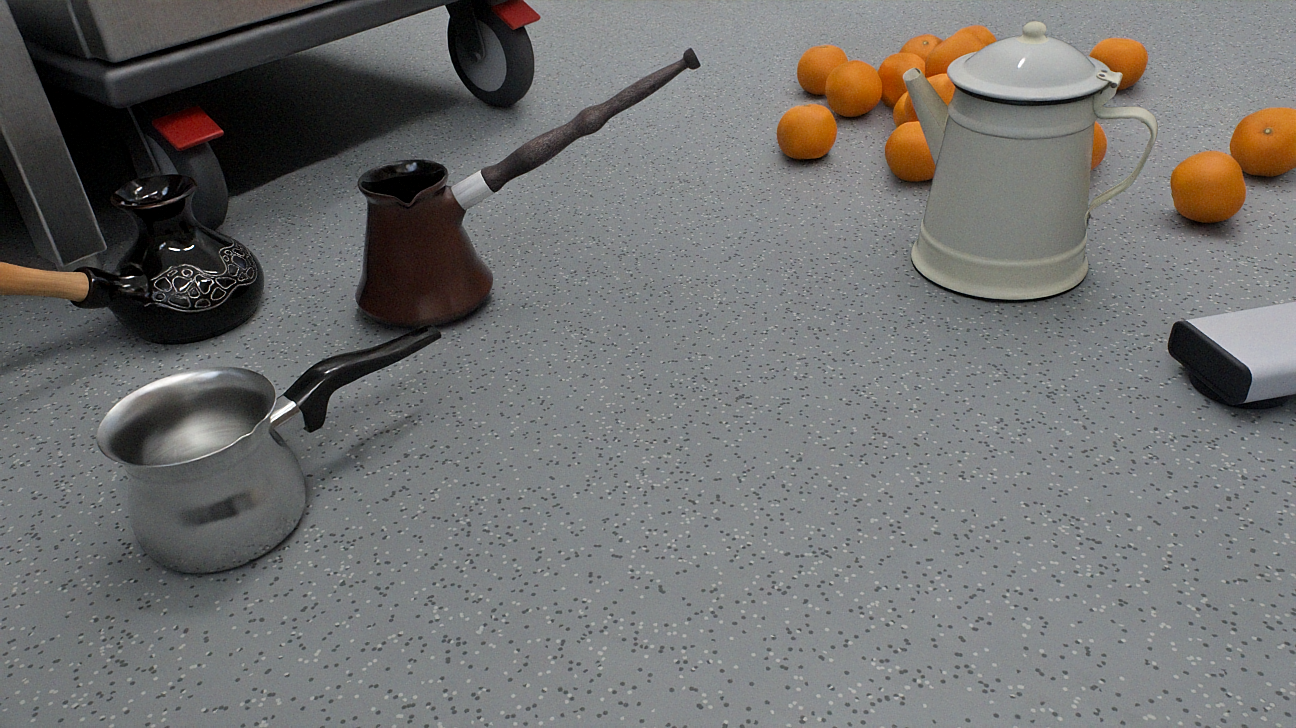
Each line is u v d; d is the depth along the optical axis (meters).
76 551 0.633
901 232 0.917
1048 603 0.557
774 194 0.998
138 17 0.828
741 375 0.747
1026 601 0.558
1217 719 0.495
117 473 0.693
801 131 1.026
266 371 0.786
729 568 0.589
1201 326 0.698
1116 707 0.502
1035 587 0.566
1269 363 0.660
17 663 0.564
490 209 1.004
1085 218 0.803
